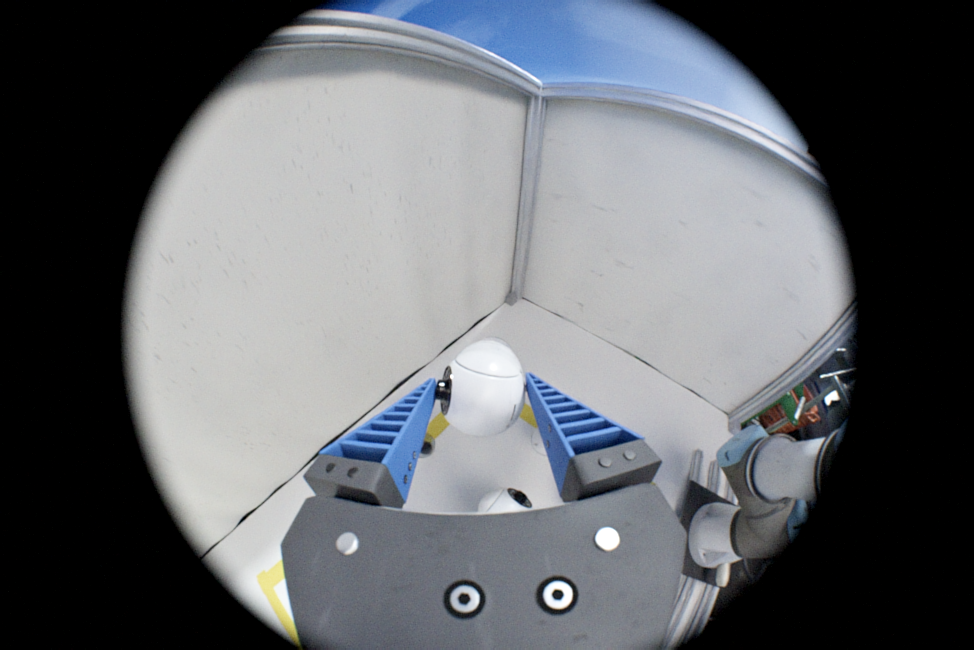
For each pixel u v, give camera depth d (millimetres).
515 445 359
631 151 263
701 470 261
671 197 264
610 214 369
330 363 273
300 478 263
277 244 149
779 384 212
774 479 72
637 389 438
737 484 129
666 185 258
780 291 177
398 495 62
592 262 464
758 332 241
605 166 314
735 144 128
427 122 201
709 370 365
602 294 488
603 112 242
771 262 173
